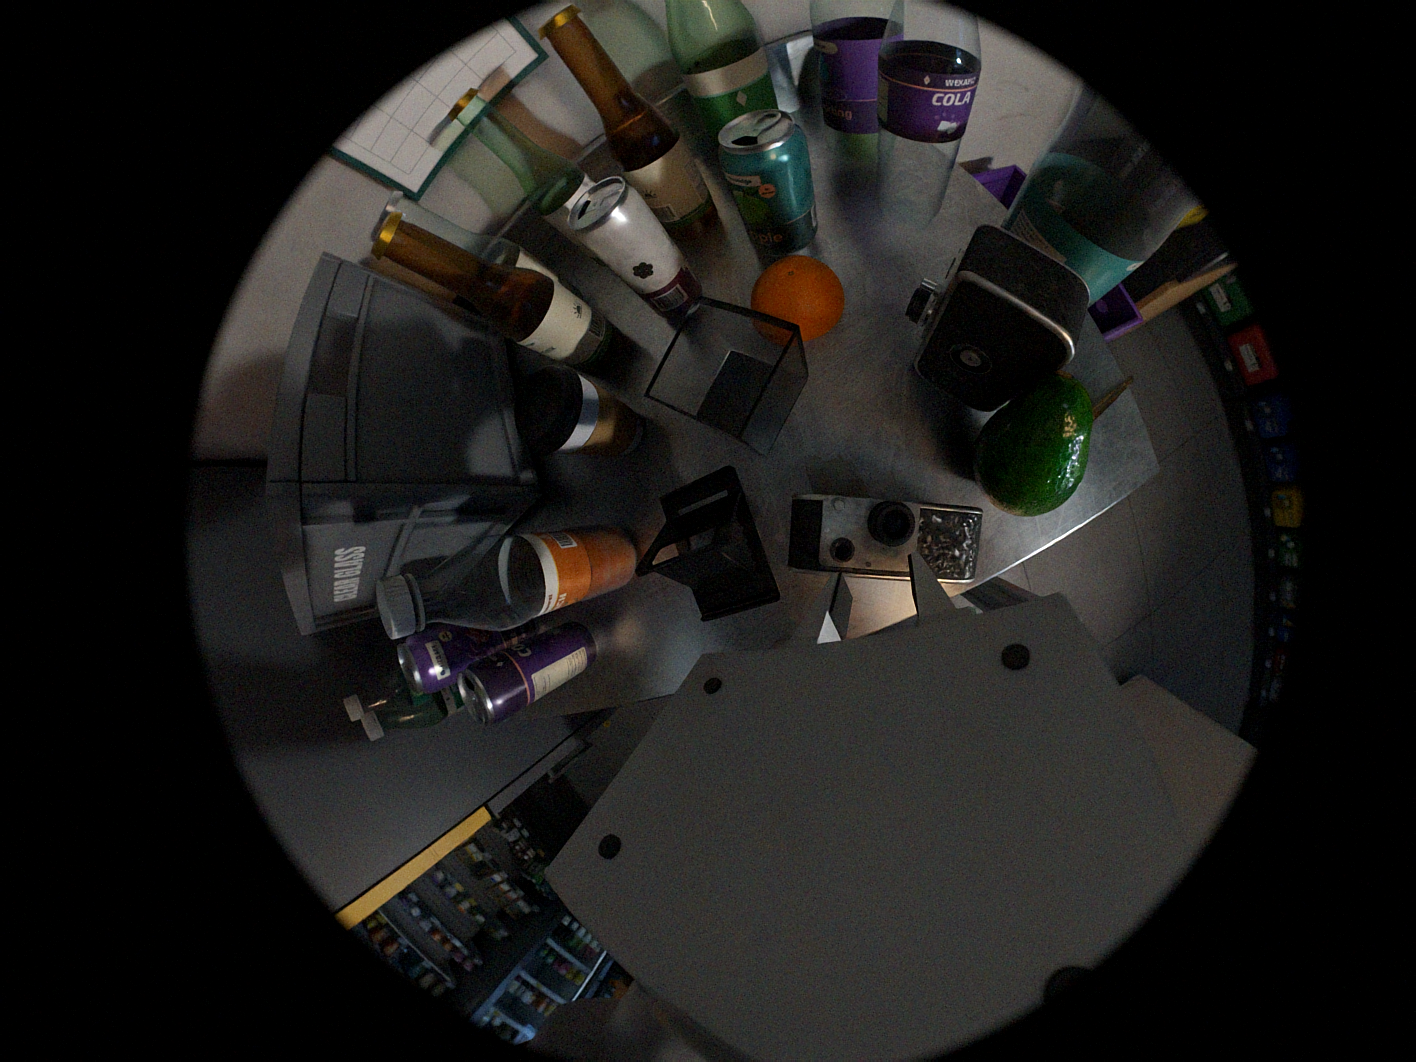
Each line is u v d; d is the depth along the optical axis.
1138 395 0.628
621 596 0.296
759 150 0.116
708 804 0.052
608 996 0.711
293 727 0.131
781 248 0.205
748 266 0.232
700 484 0.258
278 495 0.072
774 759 0.057
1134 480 0.149
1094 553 0.760
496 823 1.166
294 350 0.078
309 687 0.176
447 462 0.214
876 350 0.211
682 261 0.195
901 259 0.194
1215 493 0.495
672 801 0.055
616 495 0.288
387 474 0.156
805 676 0.076
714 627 0.268
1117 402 0.148
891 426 0.214
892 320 0.204
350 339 0.171
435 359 0.220
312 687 0.181
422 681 0.189
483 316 0.304
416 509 0.187
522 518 0.336
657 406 0.268
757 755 0.059
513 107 0.104
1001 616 0.057
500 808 0.352
